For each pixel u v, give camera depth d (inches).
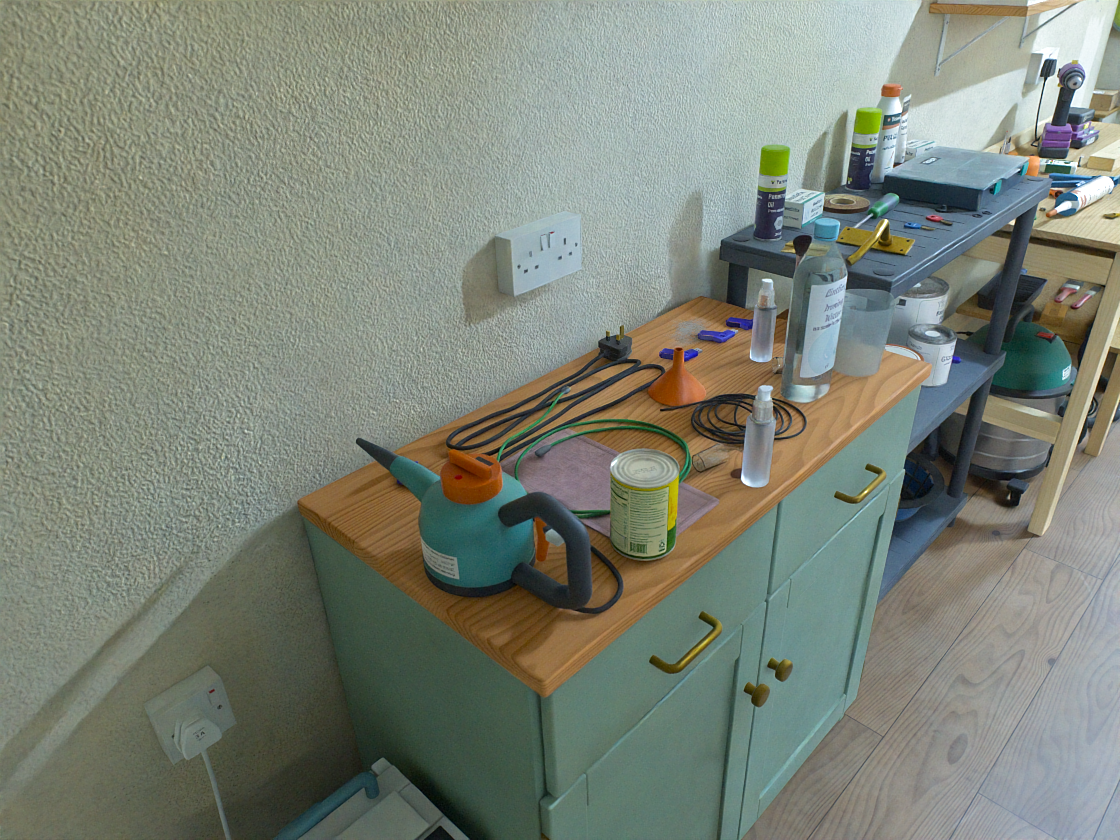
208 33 32.63
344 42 36.79
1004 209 65.66
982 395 82.54
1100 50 118.85
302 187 37.68
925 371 51.80
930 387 75.23
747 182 64.07
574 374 52.23
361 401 44.22
